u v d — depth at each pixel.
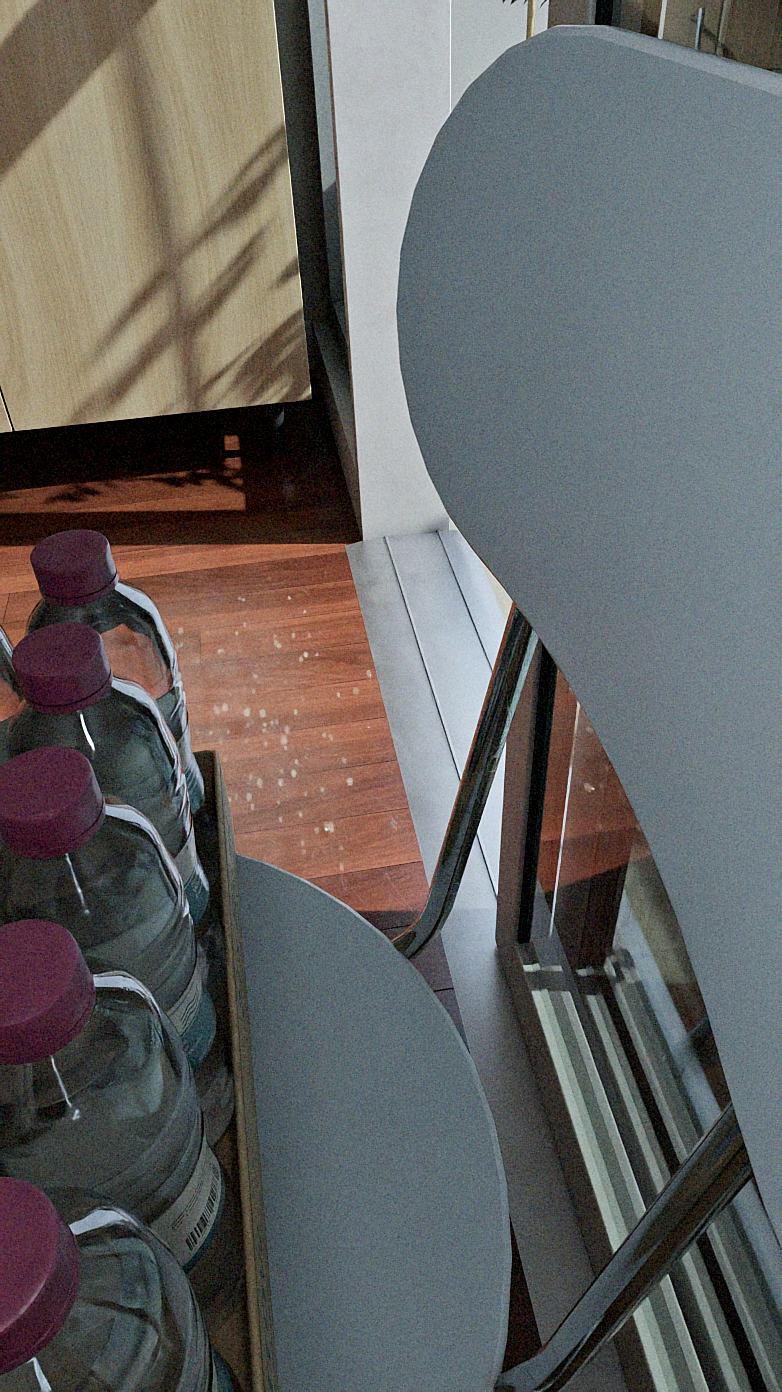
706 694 0.216
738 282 0.205
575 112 0.259
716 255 0.212
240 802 1.170
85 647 0.332
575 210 0.264
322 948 0.479
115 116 1.403
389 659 1.362
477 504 0.337
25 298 1.542
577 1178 0.765
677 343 0.228
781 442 0.191
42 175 1.436
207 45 1.366
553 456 0.289
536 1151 0.836
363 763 1.212
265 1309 0.334
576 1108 0.771
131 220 1.495
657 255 0.234
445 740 1.230
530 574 0.309
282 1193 0.393
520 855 0.814
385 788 1.178
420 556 1.558
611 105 0.245
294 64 1.768
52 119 1.392
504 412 0.312
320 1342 0.352
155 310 1.588
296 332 1.650
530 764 0.740
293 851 1.108
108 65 1.362
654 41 0.231
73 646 0.333
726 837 0.203
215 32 1.358
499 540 0.326
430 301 0.340
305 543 1.612
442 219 0.324
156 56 1.365
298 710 1.293
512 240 0.294
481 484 0.332
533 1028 0.857
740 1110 0.185
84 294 1.553
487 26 1.819
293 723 1.274
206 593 1.511
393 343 1.394
